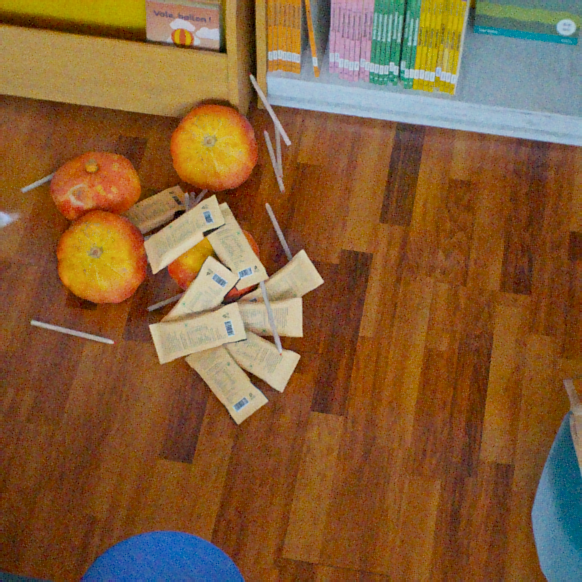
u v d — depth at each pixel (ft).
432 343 9.219
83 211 9.436
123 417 8.893
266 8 9.638
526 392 9.012
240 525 8.477
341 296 9.425
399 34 9.651
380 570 8.319
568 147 10.173
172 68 9.783
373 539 8.430
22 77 10.121
